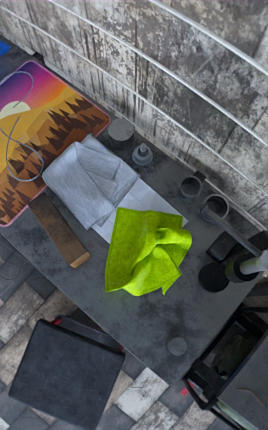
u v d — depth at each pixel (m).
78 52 0.761
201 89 0.567
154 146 0.833
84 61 0.779
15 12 0.793
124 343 0.722
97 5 0.558
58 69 0.925
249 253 0.539
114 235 0.776
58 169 0.773
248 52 0.423
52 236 0.700
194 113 0.643
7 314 1.579
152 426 1.459
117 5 0.523
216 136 0.654
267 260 0.436
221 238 0.728
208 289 0.717
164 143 0.847
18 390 1.107
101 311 0.738
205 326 0.731
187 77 0.566
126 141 0.786
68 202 0.772
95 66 0.763
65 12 0.646
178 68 0.562
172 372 0.707
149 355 0.716
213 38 0.447
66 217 0.788
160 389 1.502
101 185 0.782
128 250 0.766
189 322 0.733
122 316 0.736
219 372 1.257
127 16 0.533
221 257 0.718
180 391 1.500
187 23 0.456
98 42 0.666
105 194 0.777
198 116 0.642
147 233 0.740
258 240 0.545
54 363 1.133
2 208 0.789
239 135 0.596
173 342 0.675
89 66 0.784
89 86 0.879
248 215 0.828
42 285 1.615
